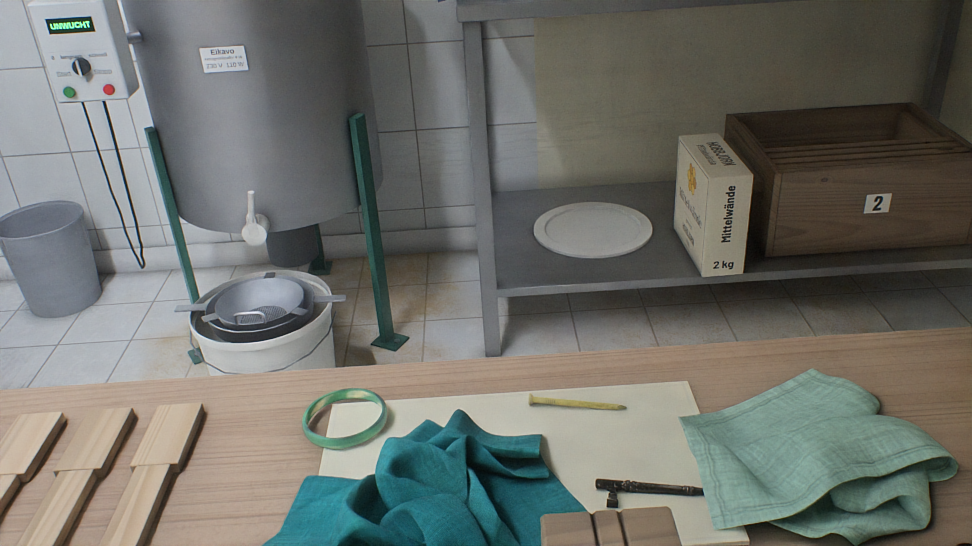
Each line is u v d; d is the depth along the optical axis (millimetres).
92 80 1721
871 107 2364
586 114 2473
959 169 2028
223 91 1783
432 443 586
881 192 2050
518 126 2484
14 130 2436
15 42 2314
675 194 2473
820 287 2369
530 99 2445
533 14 1714
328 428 647
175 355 2252
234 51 1741
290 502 587
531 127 2487
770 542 534
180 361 2227
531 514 556
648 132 2507
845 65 2428
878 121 2385
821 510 553
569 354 720
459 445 567
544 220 2356
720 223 1992
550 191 2538
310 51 1808
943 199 2066
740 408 644
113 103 2407
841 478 542
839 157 2087
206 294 1965
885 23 2372
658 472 588
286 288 1981
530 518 552
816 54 2409
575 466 597
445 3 2303
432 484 565
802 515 549
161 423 654
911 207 2073
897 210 2076
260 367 1817
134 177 2520
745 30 2368
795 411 634
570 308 2346
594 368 701
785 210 2065
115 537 554
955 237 2119
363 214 2054
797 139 2404
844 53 2410
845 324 2208
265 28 1738
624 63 2402
